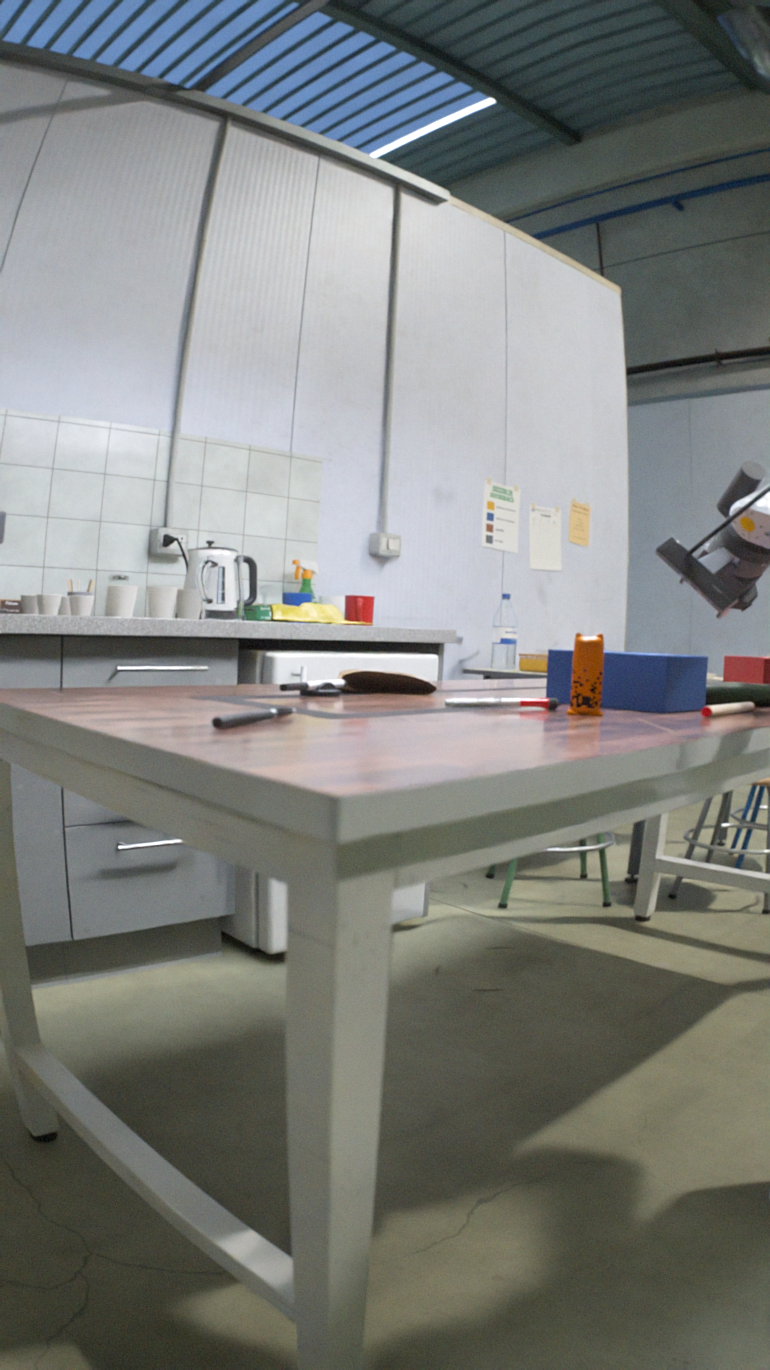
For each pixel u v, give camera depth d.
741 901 2.248
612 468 3.620
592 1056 1.334
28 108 1.681
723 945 1.889
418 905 2.050
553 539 3.344
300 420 2.474
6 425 1.865
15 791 1.419
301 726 0.711
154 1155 0.718
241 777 0.472
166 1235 0.765
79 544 2.042
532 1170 0.962
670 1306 0.608
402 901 2.011
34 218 1.798
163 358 2.140
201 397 2.237
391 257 2.656
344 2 4.535
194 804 0.530
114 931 1.564
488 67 5.563
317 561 2.565
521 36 4.987
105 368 2.028
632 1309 0.614
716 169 5.636
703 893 2.349
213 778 0.494
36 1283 0.614
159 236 2.062
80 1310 0.579
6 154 1.686
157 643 1.600
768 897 2.114
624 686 0.984
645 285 6.396
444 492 2.909
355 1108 0.452
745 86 5.081
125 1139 0.743
